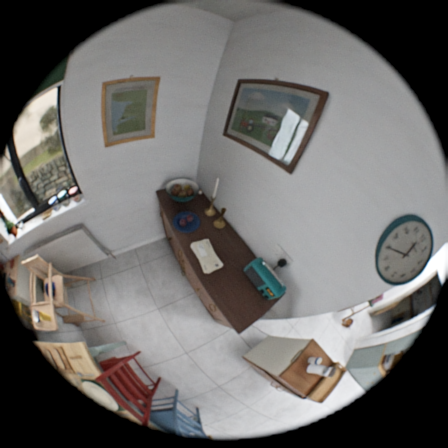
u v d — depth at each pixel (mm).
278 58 235
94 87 195
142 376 377
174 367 601
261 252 833
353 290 336
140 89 410
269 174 607
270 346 737
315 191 443
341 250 393
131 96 414
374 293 234
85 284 852
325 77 171
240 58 355
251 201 773
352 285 344
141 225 1296
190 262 731
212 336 971
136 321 862
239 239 932
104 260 1180
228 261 793
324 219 440
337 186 358
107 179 724
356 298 315
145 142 737
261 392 403
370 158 212
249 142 620
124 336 677
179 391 352
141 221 1257
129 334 720
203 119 847
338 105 214
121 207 980
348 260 366
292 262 637
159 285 1241
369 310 1086
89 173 581
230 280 707
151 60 268
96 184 677
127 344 621
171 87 513
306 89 259
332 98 214
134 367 434
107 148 573
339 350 685
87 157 498
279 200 609
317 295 520
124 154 695
